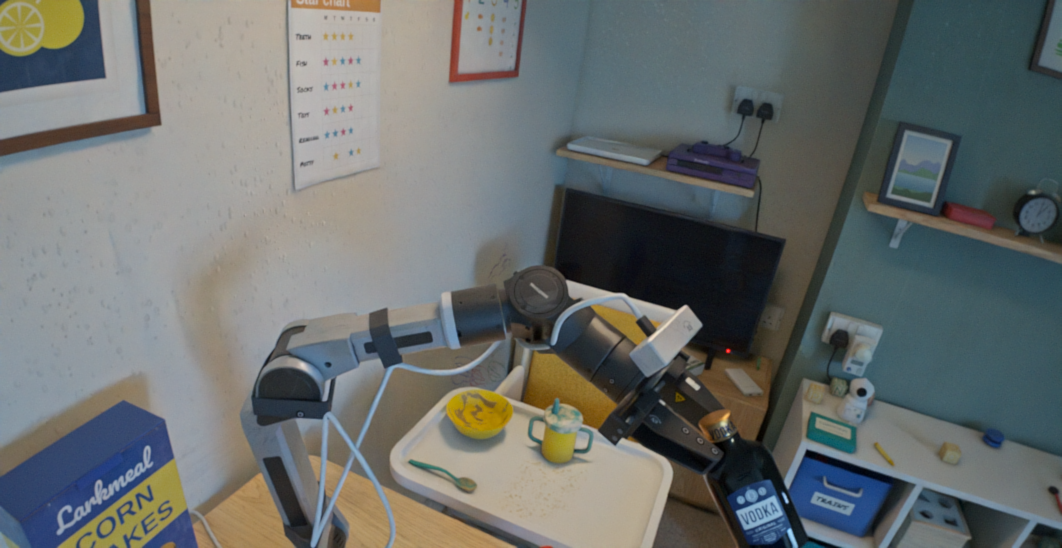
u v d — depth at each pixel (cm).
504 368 210.3
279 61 80.3
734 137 183.1
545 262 219.3
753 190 164.6
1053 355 140.9
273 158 85.0
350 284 111.7
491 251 169.5
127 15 57.6
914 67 131.5
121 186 64.1
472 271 161.3
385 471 147.4
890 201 135.2
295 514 63.5
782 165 180.3
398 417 145.6
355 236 108.9
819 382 171.8
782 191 183.3
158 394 77.2
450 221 141.4
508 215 173.5
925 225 131.3
